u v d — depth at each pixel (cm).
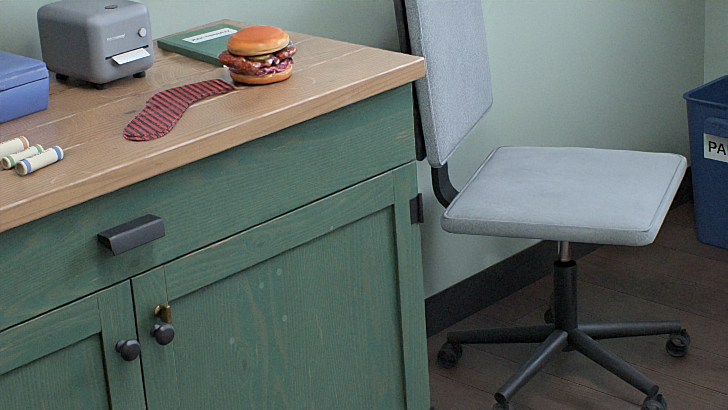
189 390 258.9
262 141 258.1
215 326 260.1
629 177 341.1
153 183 243.6
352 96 267.3
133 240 238.7
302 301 273.5
